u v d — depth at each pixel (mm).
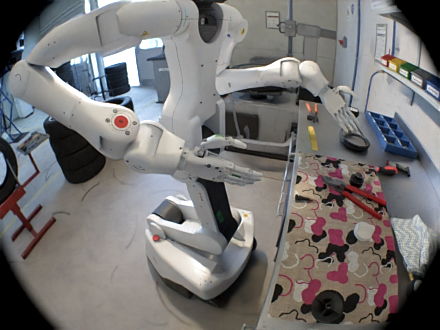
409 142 711
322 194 559
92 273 1178
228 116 2136
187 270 904
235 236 1132
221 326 940
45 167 2300
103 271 1207
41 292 918
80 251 1320
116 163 2295
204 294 851
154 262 1122
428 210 427
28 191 1874
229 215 914
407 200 486
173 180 2023
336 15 2576
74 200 1792
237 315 996
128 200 1810
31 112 4903
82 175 1957
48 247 1289
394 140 752
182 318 982
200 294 874
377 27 1075
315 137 801
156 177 2067
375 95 1323
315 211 512
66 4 3922
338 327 257
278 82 708
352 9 1668
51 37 258
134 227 1561
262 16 3116
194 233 896
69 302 935
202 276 878
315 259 399
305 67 647
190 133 575
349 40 2043
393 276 306
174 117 573
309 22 2870
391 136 751
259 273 1227
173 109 573
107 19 278
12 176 1123
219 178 494
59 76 3578
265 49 3492
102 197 1838
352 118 645
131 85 5100
